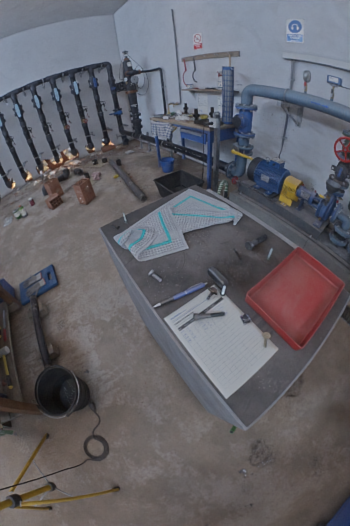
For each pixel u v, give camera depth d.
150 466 0.721
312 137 1.344
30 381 1.053
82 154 3.976
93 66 2.583
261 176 1.627
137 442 0.822
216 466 0.692
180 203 0.691
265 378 0.310
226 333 0.381
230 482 0.610
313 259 0.446
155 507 0.533
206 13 1.119
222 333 0.382
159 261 0.526
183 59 1.843
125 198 2.439
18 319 1.398
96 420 0.908
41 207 2.642
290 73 1.092
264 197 1.706
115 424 0.895
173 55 1.955
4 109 2.293
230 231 0.577
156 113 3.157
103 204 2.408
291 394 0.894
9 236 2.260
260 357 0.338
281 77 1.191
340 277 1.239
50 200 2.423
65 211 2.434
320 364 0.968
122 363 1.151
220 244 0.546
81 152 3.931
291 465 0.597
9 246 2.104
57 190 2.697
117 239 0.579
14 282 1.684
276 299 0.413
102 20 1.985
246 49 1.219
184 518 0.472
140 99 3.280
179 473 0.684
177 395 0.999
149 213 0.673
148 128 3.676
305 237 1.447
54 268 1.755
